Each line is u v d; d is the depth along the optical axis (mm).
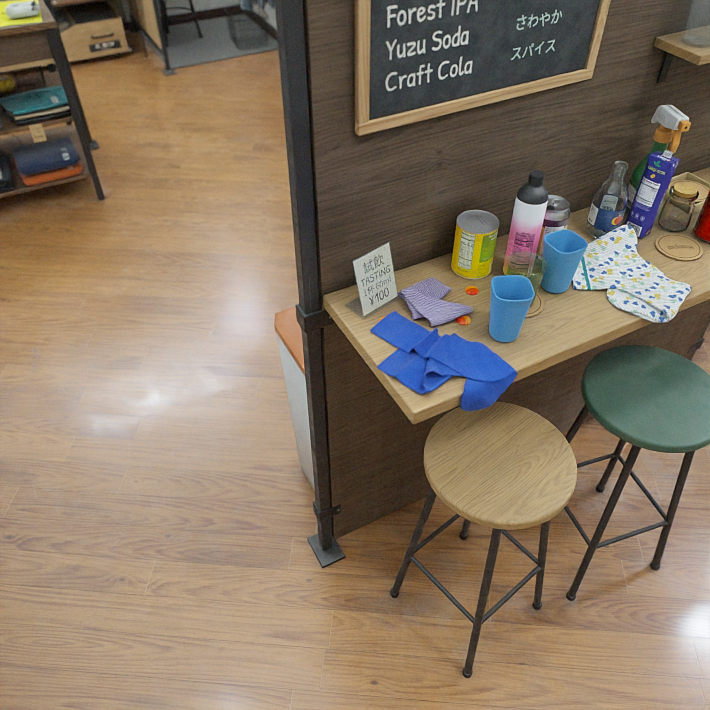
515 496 1246
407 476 1774
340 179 1062
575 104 1206
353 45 929
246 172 3337
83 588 1767
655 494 1977
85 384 2297
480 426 1367
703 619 1707
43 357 2393
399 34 943
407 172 1119
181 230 2970
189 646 1658
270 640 1669
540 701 1567
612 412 1394
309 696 1575
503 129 1161
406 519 1917
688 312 1961
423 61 989
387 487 1760
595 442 2116
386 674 1610
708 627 1692
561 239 1183
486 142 1161
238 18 4954
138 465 2053
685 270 1251
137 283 2698
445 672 1614
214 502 1958
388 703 1564
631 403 1412
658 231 1344
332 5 879
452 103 1056
